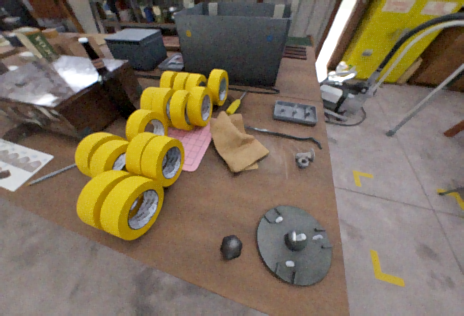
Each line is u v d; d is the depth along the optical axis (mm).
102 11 3093
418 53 1939
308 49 932
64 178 404
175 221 330
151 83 712
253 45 557
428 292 861
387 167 1401
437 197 1210
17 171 421
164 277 953
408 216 1129
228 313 845
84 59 568
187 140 473
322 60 2910
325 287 256
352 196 1242
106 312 855
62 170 414
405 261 960
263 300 248
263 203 349
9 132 528
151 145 305
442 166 1390
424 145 1552
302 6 2298
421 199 1205
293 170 401
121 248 300
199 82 491
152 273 967
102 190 246
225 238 279
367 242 1036
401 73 2157
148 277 954
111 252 1043
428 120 1791
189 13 646
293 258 275
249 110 563
